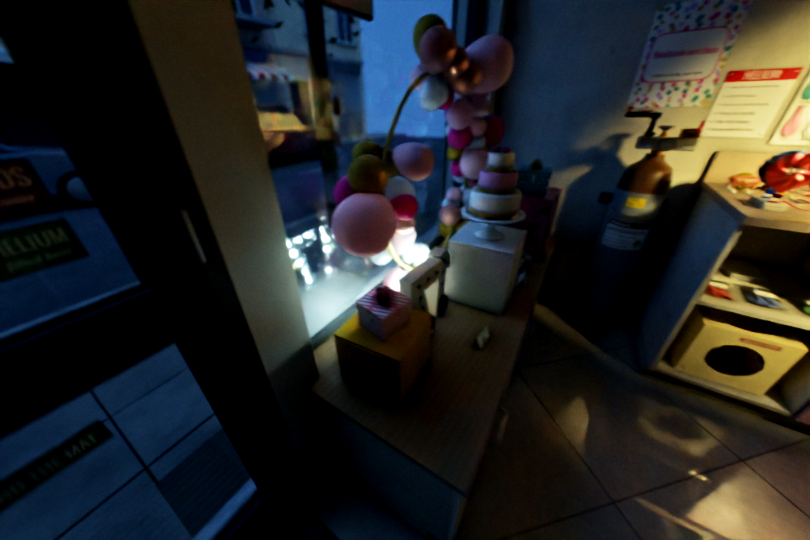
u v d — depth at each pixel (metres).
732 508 0.979
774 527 0.934
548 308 1.951
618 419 1.260
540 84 1.578
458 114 1.161
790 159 0.947
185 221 0.481
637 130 1.449
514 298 1.297
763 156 1.254
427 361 0.986
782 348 1.119
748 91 1.210
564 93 1.540
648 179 1.324
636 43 1.324
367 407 0.838
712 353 1.443
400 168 0.862
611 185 1.603
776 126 1.213
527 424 1.247
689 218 1.444
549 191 1.555
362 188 0.767
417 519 0.886
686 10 1.207
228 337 0.635
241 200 0.569
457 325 1.144
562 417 1.273
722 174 1.343
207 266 0.546
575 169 1.661
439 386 0.897
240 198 0.566
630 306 1.820
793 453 1.127
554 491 1.030
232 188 0.548
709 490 1.025
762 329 1.324
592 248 1.793
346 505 1.004
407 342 0.795
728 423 1.236
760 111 1.216
